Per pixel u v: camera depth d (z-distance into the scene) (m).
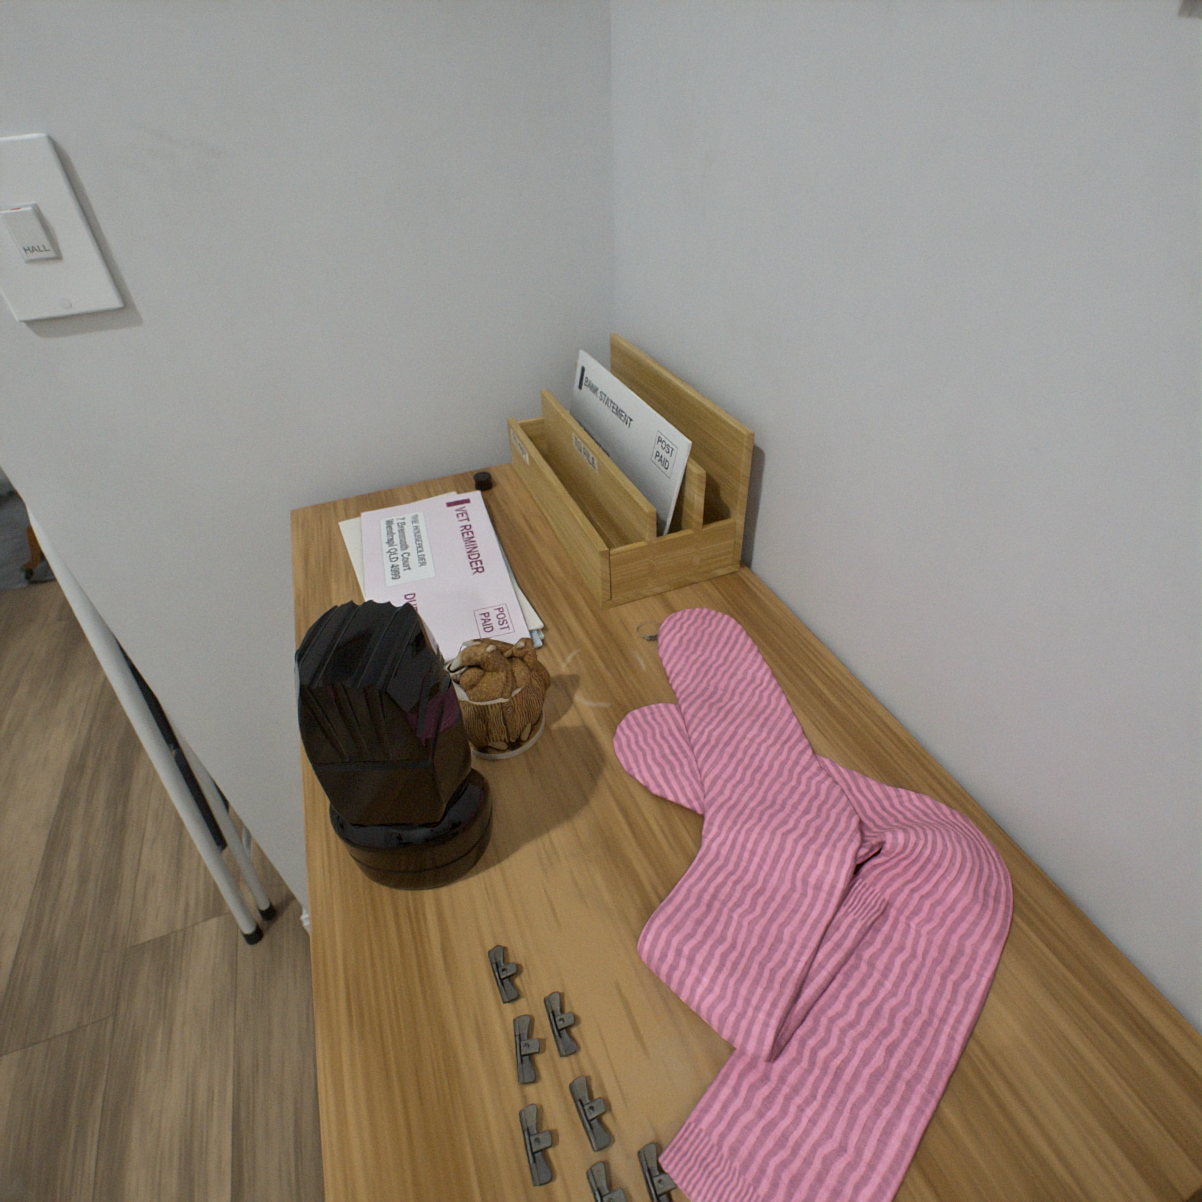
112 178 0.454
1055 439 0.267
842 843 0.319
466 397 0.649
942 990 0.279
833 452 0.403
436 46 0.482
